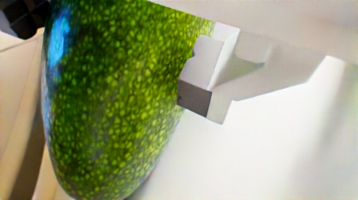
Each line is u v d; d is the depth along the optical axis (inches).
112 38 2.68
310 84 3.97
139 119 2.77
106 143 2.68
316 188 3.09
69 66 2.73
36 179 4.71
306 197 3.06
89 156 2.68
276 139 3.57
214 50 2.71
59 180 2.91
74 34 2.76
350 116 3.50
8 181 4.30
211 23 3.48
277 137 3.58
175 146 3.90
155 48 2.78
